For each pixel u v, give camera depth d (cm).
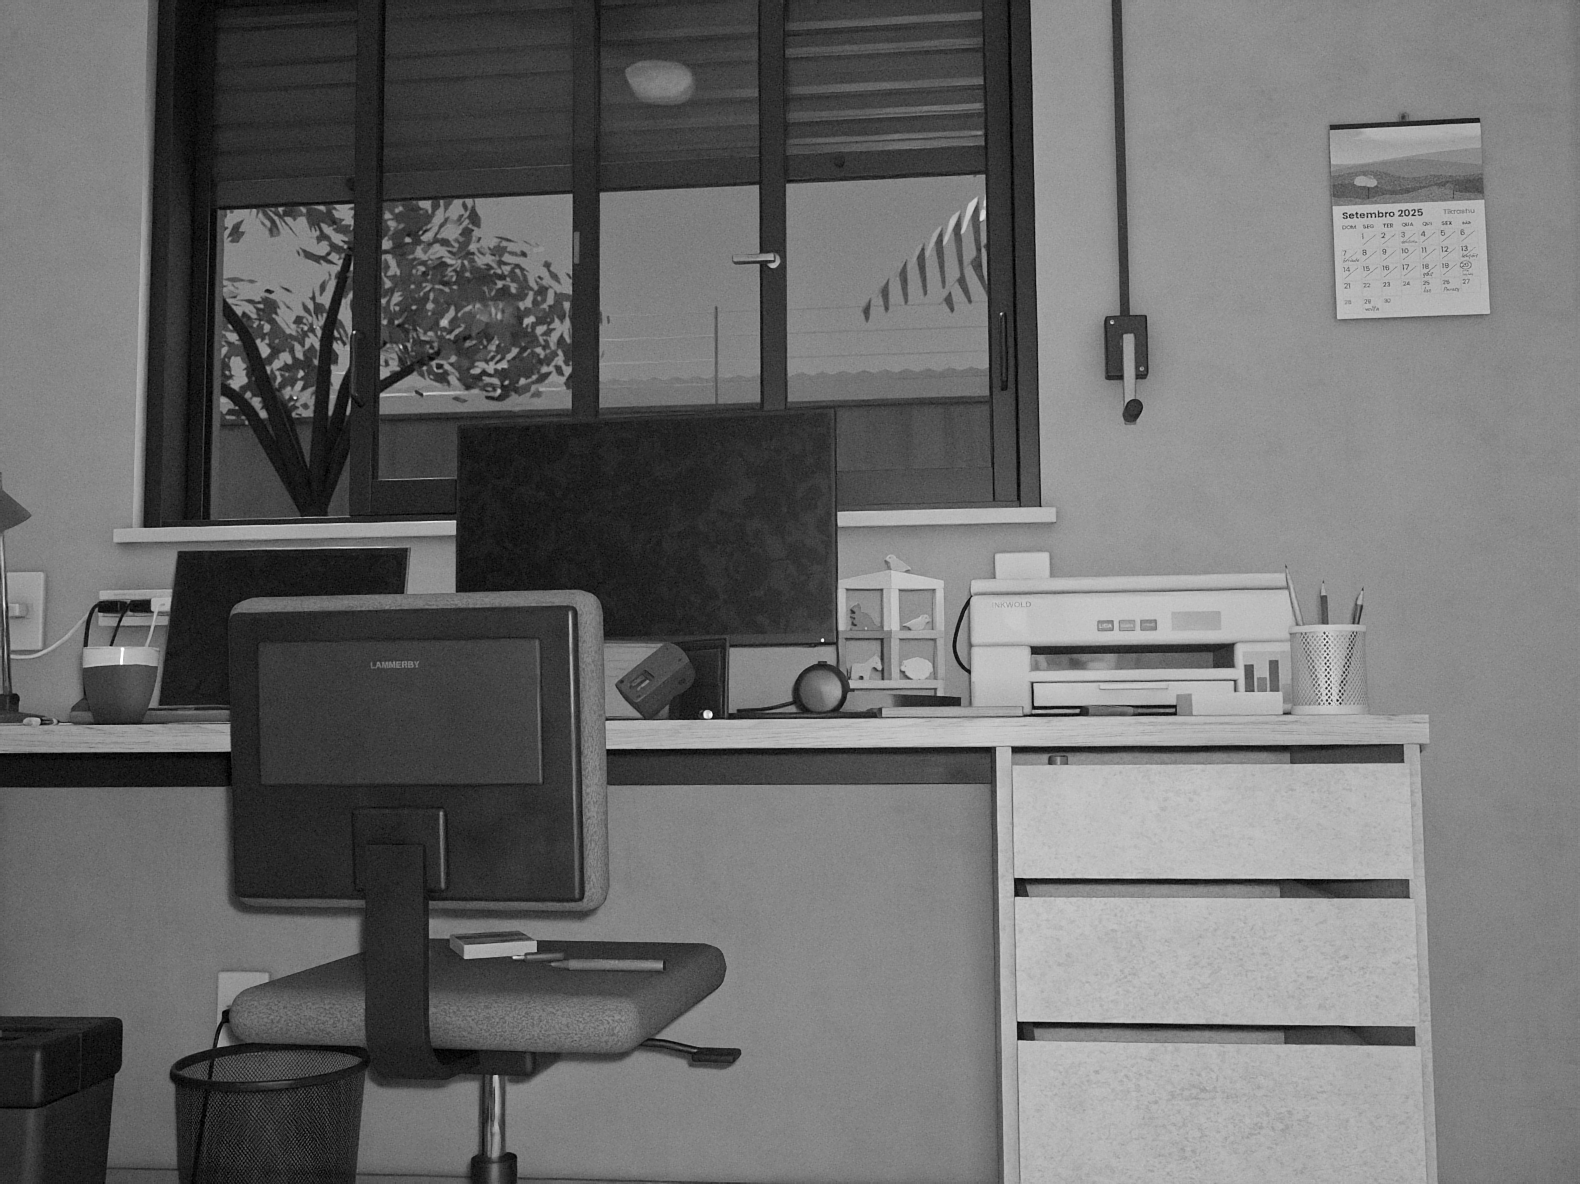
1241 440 222.7
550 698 150.2
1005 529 225.4
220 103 257.9
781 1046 222.8
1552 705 214.9
